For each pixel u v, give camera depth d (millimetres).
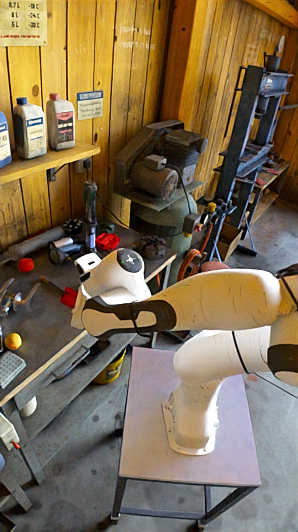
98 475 1426
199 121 2350
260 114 2123
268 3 2112
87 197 1173
